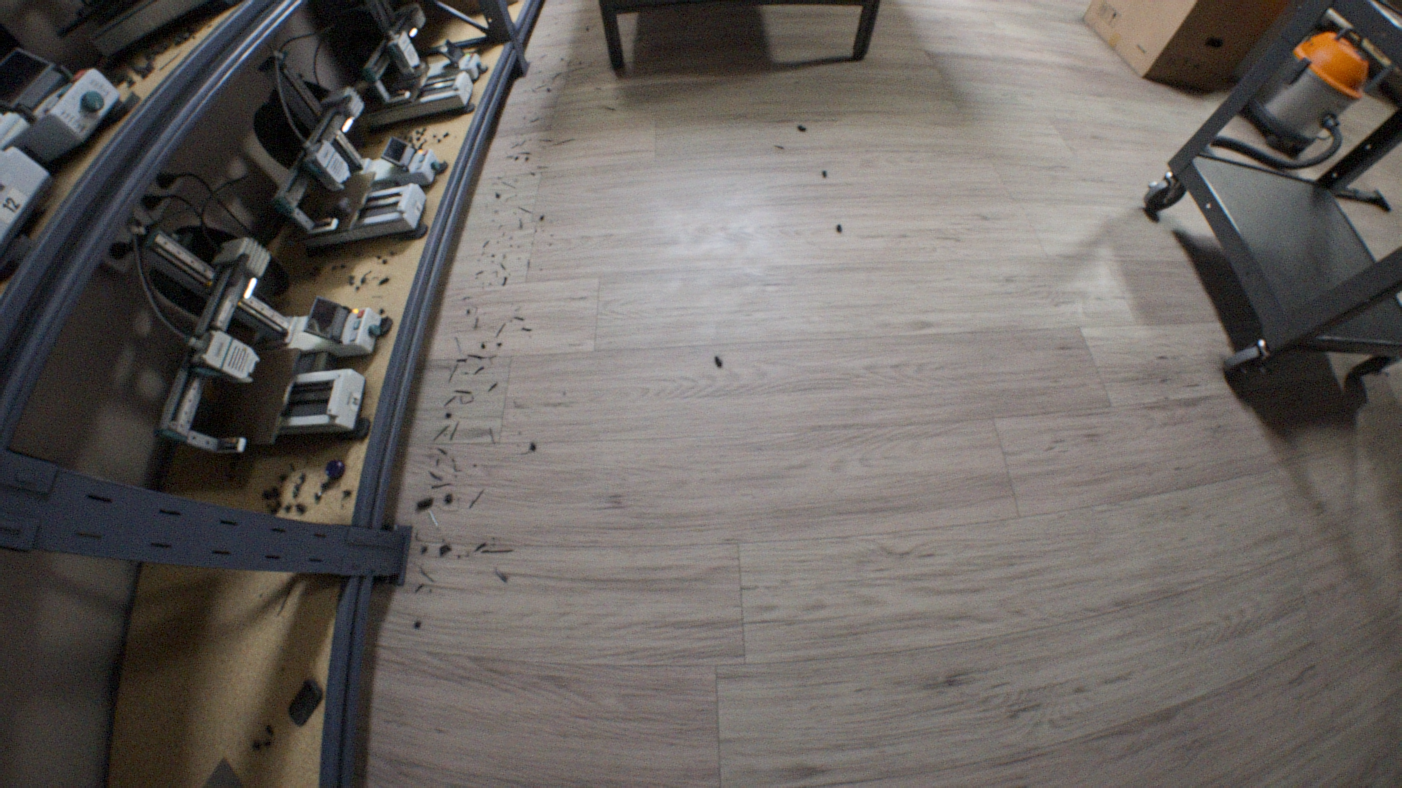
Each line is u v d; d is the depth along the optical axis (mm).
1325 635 483
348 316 745
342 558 580
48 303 237
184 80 345
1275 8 885
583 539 725
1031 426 748
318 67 1146
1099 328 825
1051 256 915
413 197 872
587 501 753
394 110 1055
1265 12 911
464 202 1113
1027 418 756
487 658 645
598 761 572
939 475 727
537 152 1179
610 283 955
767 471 755
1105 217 961
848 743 560
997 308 864
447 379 879
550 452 796
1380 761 340
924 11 1462
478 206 1101
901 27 1401
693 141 1149
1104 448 714
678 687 615
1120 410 743
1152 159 1058
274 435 613
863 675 602
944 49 1327
